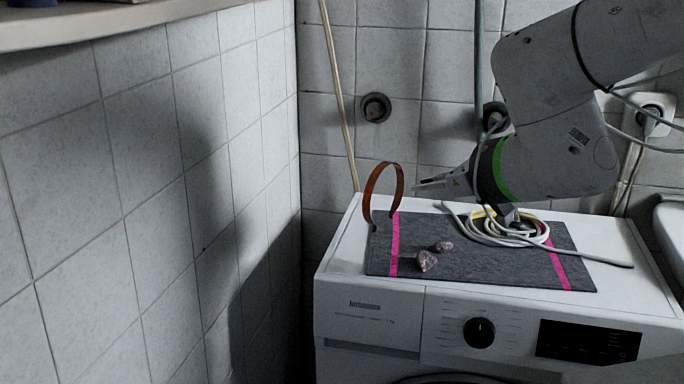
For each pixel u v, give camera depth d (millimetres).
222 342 1054
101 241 677
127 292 741
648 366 794
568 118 685
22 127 546
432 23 1174
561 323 909
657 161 1172
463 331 937
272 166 1207
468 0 1139
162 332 839
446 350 973
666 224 1086
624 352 901
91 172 647
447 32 1174
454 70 1201
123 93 688
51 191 590
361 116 1296
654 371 785
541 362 941
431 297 946
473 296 934
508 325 932
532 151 724
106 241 686
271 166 1201
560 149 696
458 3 1146
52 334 616
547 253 1054
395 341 990
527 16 1123
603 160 696
